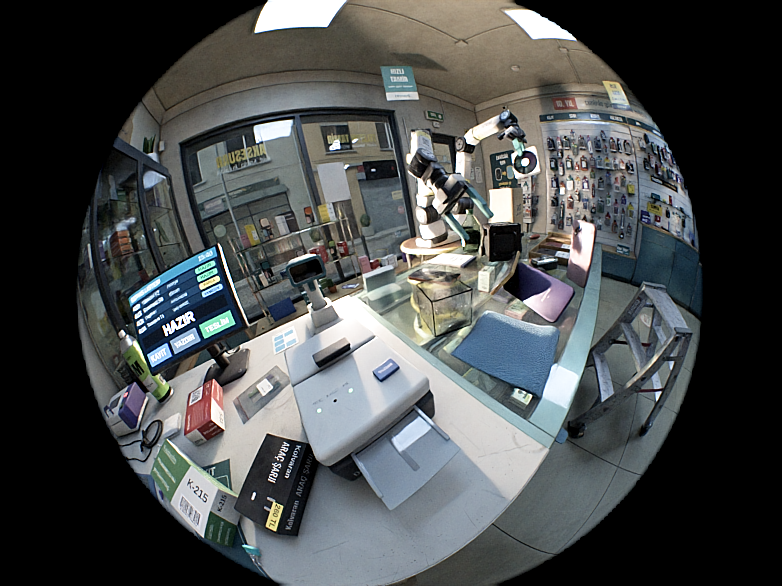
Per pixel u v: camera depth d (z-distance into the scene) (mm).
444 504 103
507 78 1321
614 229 1448
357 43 808
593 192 1564
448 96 1990
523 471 106
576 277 334
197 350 228
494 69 1184
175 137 665
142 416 147
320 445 112
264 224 1335
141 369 174
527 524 293
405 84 1130
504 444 138
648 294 387
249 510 73
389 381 159
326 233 1851
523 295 333
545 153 1918
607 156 1141
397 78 1093
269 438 154
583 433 526
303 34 520
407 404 145
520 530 279
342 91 1364
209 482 79
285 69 898
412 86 1145
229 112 896
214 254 258
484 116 2345
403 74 1077
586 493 247
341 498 118
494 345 257
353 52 931
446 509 98
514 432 145
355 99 1469
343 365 188
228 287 267
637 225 1157
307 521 92
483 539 313
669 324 205
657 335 352
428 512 98
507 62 972
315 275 335
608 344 650
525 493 451
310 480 132
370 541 76
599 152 1218
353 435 119
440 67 1290
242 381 283
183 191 930
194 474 79
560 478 424
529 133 1948
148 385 182
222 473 120
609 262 1562
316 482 133
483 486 108
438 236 1013
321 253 1589
